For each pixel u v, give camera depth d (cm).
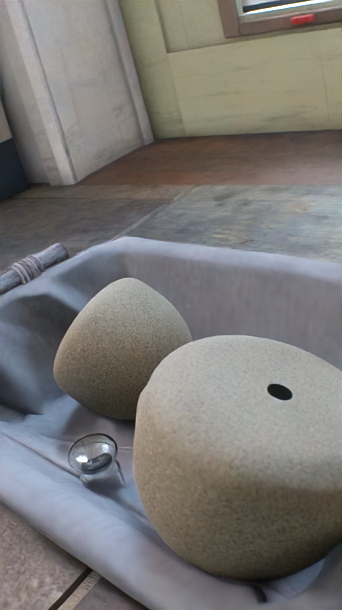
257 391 26.4
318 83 120.2
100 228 106.9
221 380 26.5
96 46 135.1
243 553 24.2
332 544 25.0
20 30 121.4
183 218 101.7
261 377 27.4
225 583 25.7
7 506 34.0
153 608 26.1
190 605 24.6
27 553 46.7
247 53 125.6
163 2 131.5
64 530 30.2
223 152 128.2
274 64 123.5
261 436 24.0
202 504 23.7
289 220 90.6
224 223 95.6
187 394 25.4
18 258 104.0
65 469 45.6
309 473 23.2
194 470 23.5
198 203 106.3
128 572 27.0
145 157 139.7
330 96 120.1
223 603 24.3
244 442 23.6
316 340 48.4
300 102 124.6
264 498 22.7
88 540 29.2
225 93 133.7
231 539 23.9
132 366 46.5
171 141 147.2
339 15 110.2
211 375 26.7
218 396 25.6
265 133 133.8
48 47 125.3
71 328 47.5
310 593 23.8
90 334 46.6
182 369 26.9
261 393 26.4
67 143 132.9
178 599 25.0
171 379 26.4
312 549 24.4
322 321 47.8
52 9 124.6
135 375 46.6
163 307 49.2
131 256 61.3
